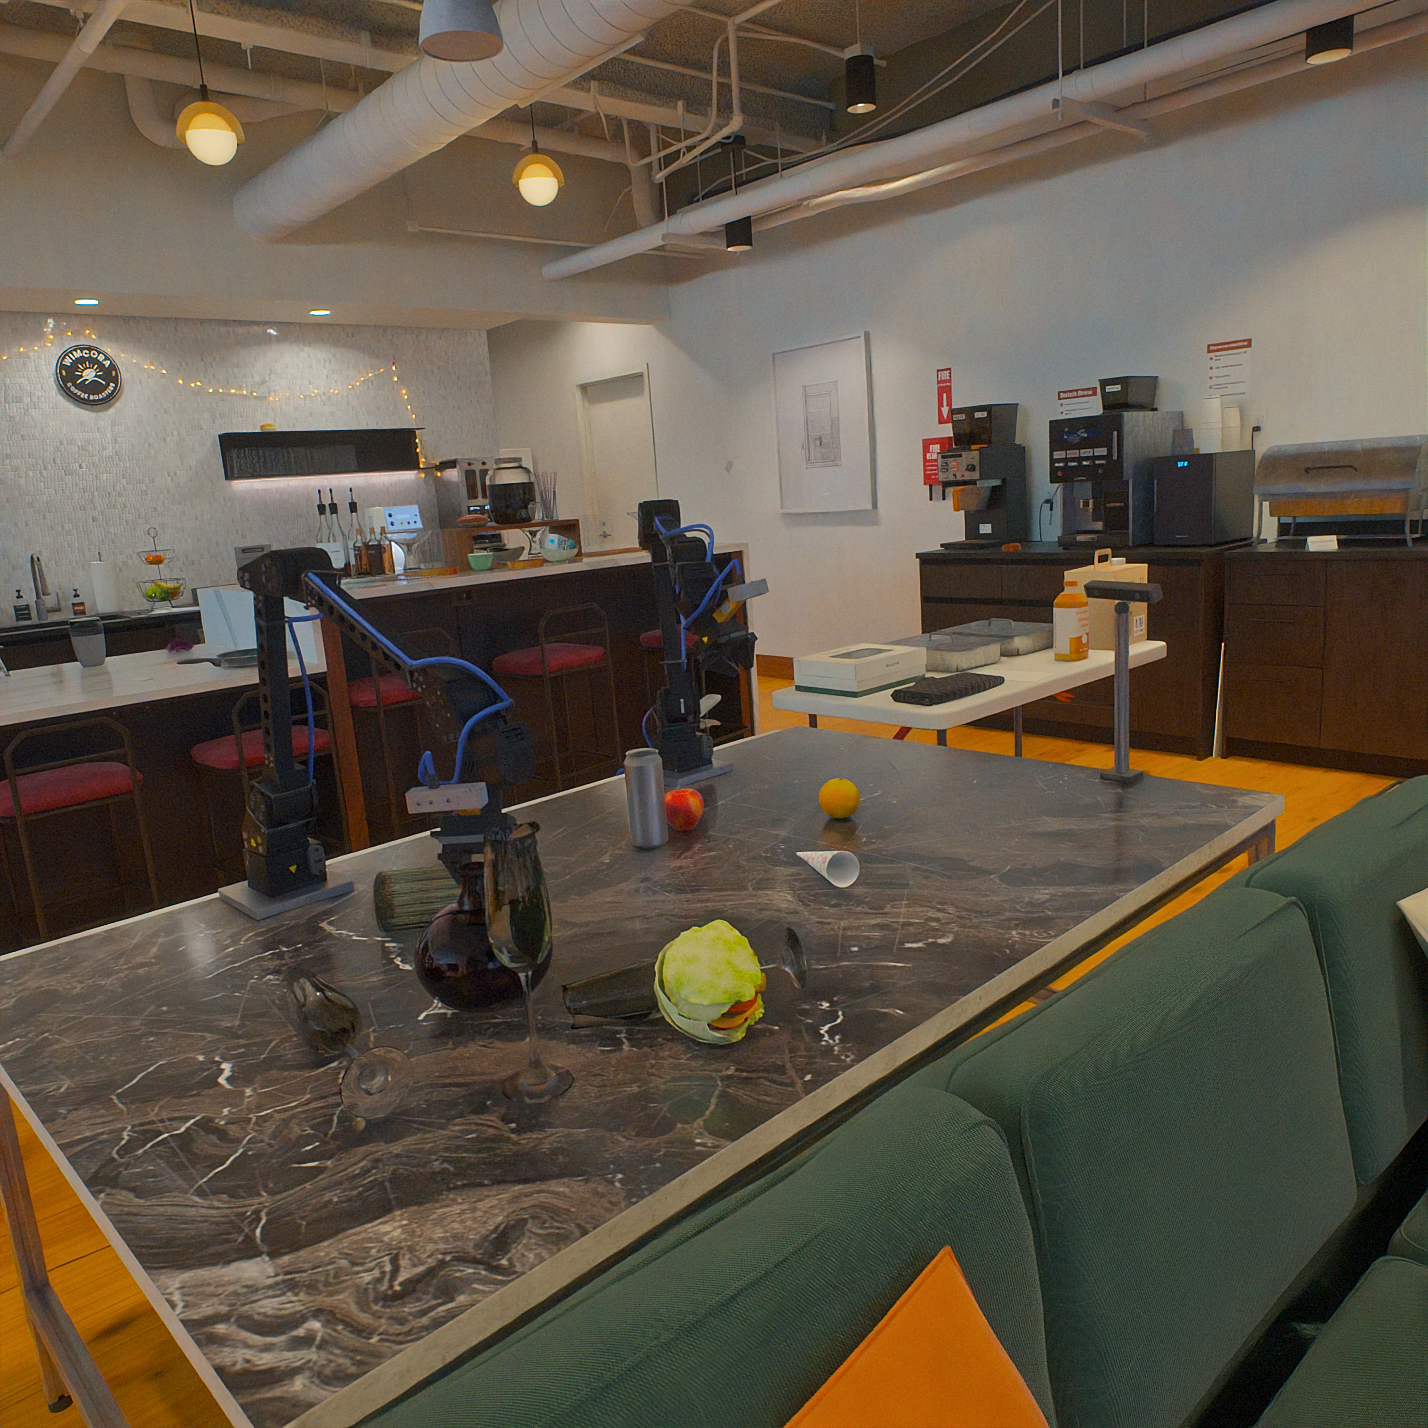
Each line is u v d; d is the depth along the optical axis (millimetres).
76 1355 1543
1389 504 4289
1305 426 4844
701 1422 654
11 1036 1390
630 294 7536
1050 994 2363
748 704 4909
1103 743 5252
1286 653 4565
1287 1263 1136
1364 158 4493
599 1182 1007
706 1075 1177
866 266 6437
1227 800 1964
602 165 7285
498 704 1395
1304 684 4535
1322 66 4543
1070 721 5282
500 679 4333
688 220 5993
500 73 3945
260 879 1790
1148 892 1626
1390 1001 1345
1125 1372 936
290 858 1791
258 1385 801
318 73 5725
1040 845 1805
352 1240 952
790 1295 716
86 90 5335
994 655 3343
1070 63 5308
